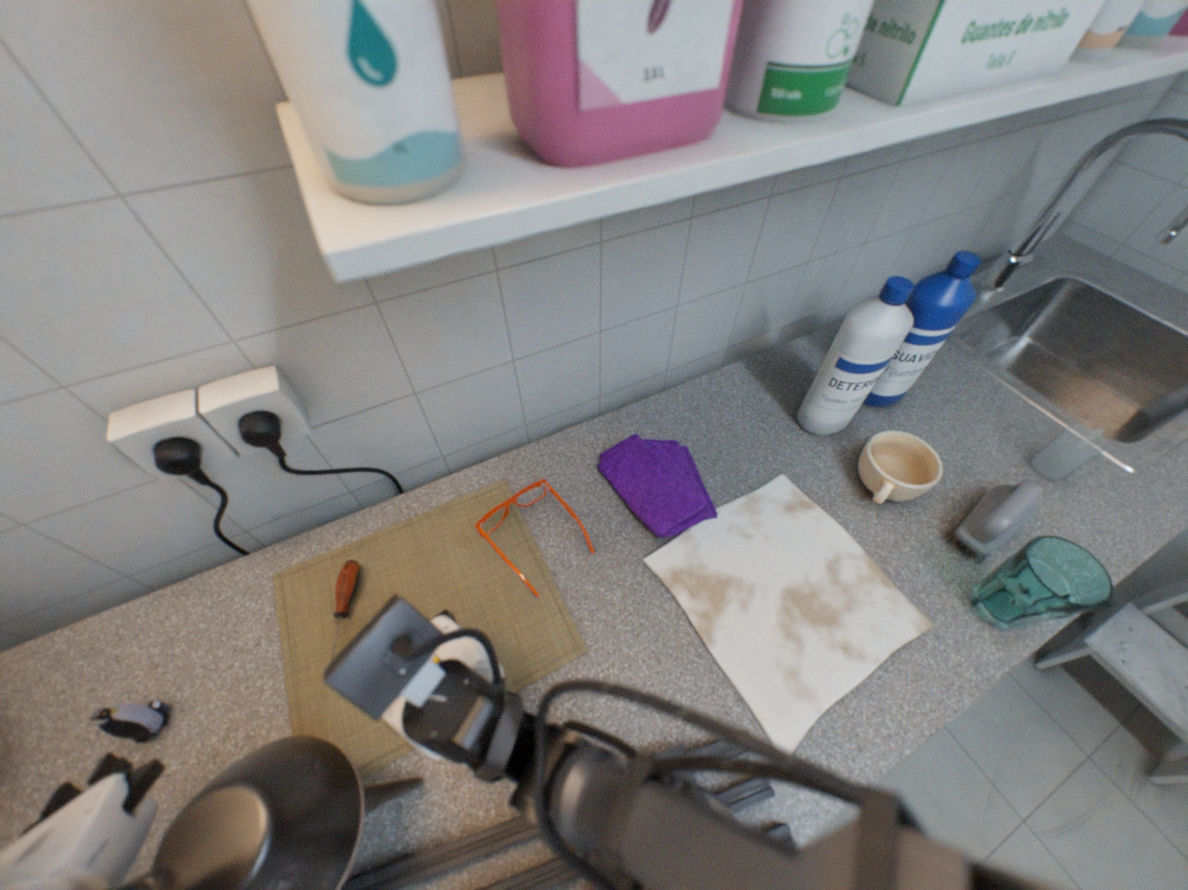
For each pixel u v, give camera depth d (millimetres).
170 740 533
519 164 321
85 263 405
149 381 495
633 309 761
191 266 442
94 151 362
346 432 661
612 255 665
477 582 648
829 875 176
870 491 753
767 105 366
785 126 372
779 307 956
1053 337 1209
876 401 848
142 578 671
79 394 472
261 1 214
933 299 694
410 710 342
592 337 761
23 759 520
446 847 467
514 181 306
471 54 431
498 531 695
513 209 285
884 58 396
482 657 434
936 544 699
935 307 694
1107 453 805
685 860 220
